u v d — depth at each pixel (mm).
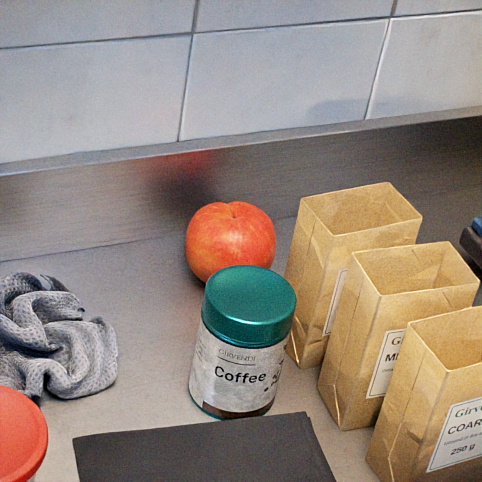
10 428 789
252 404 941
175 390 970
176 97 1057
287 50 1076
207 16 1016
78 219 1074
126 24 988
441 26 1135
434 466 886
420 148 1201
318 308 967
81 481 876
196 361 941
